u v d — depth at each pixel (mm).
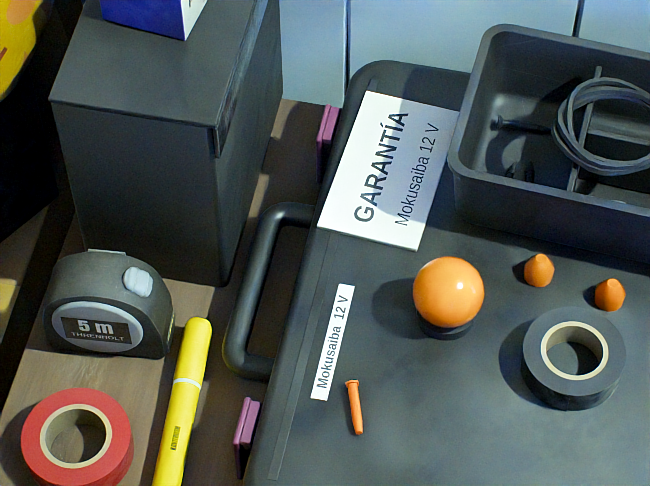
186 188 908
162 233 952
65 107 868
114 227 957
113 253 925
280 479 854
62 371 958
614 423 872
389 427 871
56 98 865
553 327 886
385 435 869
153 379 955
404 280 924
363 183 958
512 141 975
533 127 974
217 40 887
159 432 935
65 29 1042
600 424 871
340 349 899
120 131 876
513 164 961
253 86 961
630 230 898
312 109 1067
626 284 921
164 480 901
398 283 922
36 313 1086
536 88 982
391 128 981
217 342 969
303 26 1041
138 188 918
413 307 913
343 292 919
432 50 1037
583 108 983
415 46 1037
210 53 882
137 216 942
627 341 900
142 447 930
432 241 938
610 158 935
